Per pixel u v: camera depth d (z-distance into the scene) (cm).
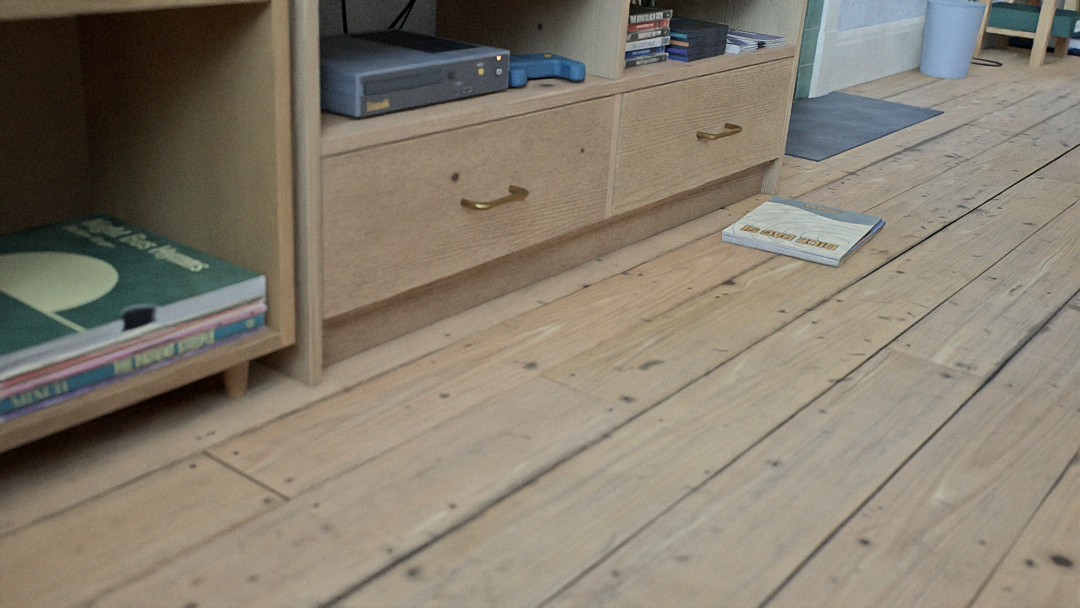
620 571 103.8
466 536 107.5
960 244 203.7
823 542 111.1
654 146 182.3
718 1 221.5
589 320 159.2
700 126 192.7
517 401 134.3
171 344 118.3
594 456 123.4
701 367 146.9
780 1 213.6
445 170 142.6
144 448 118.7
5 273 121.6
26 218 138.7
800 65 313.7
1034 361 155.9
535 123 154.9
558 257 174.4
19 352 104.2
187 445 119.8
